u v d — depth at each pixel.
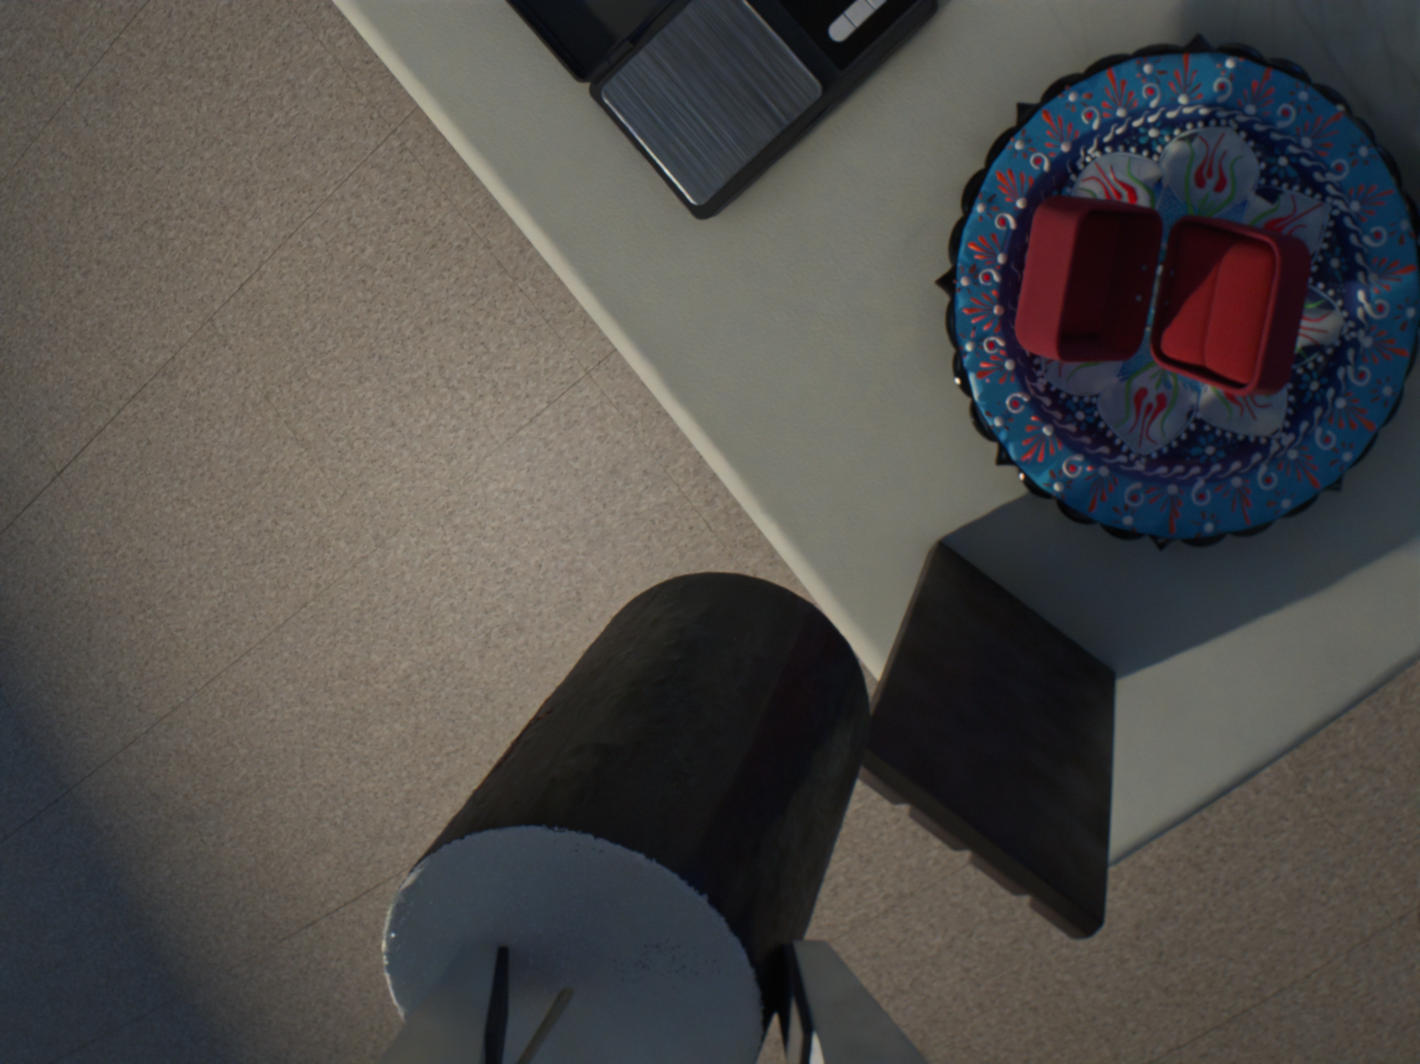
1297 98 0.406
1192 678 0.458
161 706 1.648
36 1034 1.845
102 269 1.616
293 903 1.590
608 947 0.240
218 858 1.636
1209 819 1.092
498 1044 0.221
